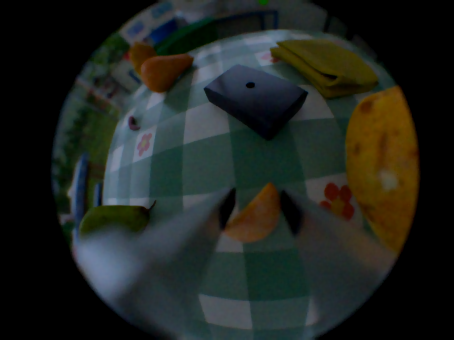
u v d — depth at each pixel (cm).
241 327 5.3
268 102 7.5
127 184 12.7
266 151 9.0
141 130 14.6
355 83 5.9
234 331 5.2
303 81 9.7
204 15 38.5
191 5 36.5
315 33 12.2
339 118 7.9
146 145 13.1
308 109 8.9
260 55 12.4
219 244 8.2
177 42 24.7
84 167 43.4
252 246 7.6
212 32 30.3
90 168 50.5
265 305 5.9
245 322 5.5
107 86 83.9
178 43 25.7
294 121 9.0
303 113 8.9
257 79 8.3
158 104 15.0
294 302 5.3
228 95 8.5
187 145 11.1
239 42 15.2
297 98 7.0
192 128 11.4
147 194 11.2
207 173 9.8
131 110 18.7
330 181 7.2
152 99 16.3
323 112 8.4
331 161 7.5
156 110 14.7
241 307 6.2
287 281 6.2
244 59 12.8
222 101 9.2
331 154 7.6
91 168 51.5
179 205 9.8
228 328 5.5
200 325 6.0
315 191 7.4
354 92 7.4
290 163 8.3
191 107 12.4
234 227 5.3
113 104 121.6
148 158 12.4
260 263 7.1
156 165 11.7
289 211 5.1
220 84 9.2
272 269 6.8
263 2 30.1
